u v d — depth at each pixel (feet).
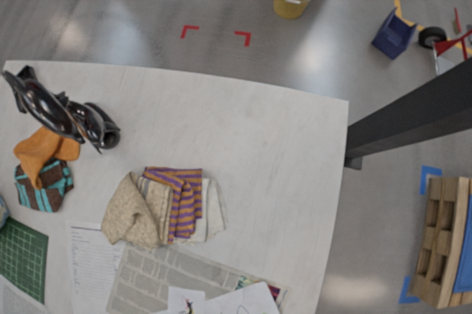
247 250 1.800
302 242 1.805
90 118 1.591
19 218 1.818
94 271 1.769
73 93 1.963
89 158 1.889
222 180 1.866
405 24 4.789
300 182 1.863
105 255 1.788
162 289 1.756
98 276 1.764
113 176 1.870
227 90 1.954
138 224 1.659
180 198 1.695
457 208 3.640
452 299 3.405
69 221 1.821
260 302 1.739
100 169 1.877
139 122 1.925
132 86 1.964
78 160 1.887
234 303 1.741
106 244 1.800
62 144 1.890
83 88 1.968
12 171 1.874
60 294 1.734
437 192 4.306
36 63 2.012
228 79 1.966
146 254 1.792
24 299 1.701
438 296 3.473
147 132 1.914
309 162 1.882
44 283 1.736
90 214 1.831
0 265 1.744
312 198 1.847
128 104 1.944
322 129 1.914
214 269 1.777
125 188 1.679
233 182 1.864
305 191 1.854
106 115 1.856
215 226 1.793
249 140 1.904
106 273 1.769
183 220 1.706
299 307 1.737
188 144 1.901
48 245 1.792
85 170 1.876
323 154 1.889
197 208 1.756
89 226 1.817
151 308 1.734
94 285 1.753
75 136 1.210
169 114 1.931
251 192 1.855
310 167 1.877
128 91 1.959
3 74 0.945
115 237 1.702
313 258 1.788
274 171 1.874
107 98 1.953
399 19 4.799
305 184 1.861
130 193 1.641
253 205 1.843
